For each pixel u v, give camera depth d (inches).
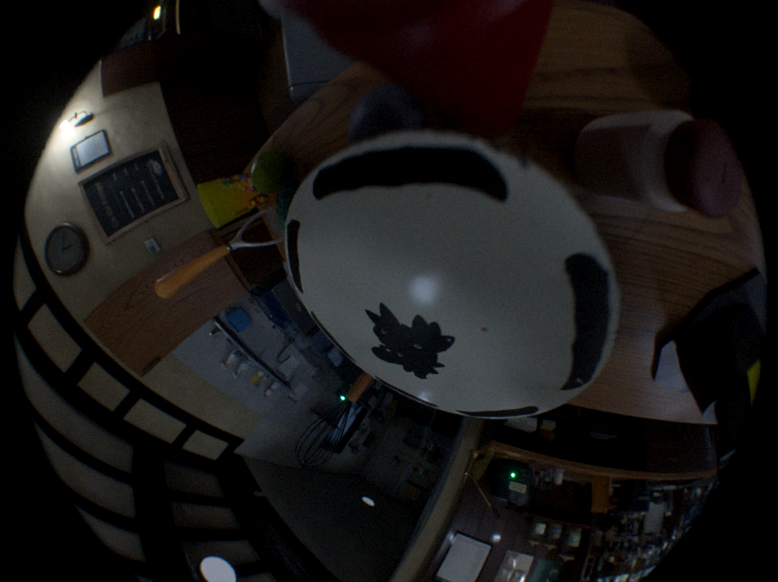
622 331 4.77
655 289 3.17
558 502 24.63
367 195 3.20
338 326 8.23
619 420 23.68
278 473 68.56
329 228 4.34
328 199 3.73
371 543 48.53
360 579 23.82
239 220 53.70
